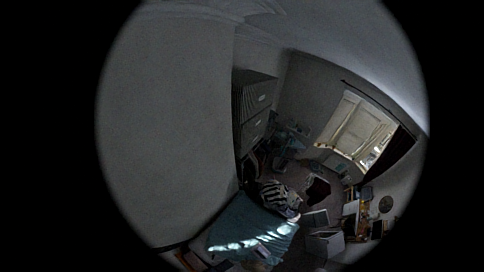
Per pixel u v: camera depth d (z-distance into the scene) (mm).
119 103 93
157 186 267
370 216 855
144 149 201
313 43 683
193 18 169
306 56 1685
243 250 790
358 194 1642
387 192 822
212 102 438
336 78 1565
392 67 192
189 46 222
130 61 86
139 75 128
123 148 119
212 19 217
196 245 650
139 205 147
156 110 219
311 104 2153
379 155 1321
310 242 1019
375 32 111
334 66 1451
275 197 1314
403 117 759
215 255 607
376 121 1530
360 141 2000
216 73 378
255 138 1088
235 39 693
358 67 696
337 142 2492
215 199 1000
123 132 118
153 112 211
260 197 1501
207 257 522
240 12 254
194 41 225
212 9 178
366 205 1158
